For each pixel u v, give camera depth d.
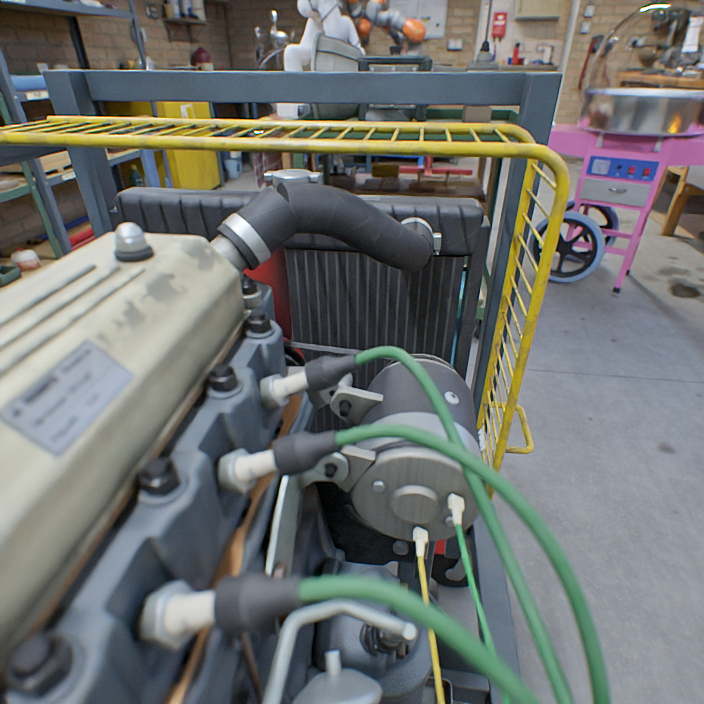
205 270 0.277
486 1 6.419
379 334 0.588
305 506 0.407
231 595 0.162
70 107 0.507
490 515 0.231
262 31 5.006
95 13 2.453
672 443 1.401
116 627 0.155
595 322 2.043
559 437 1.422
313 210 0.356
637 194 2.053
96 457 0.174
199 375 0.255
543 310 2.141
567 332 1.968
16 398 0.158
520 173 0.483
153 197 0.527
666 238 2.998
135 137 0.361
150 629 0.172
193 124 0.459
